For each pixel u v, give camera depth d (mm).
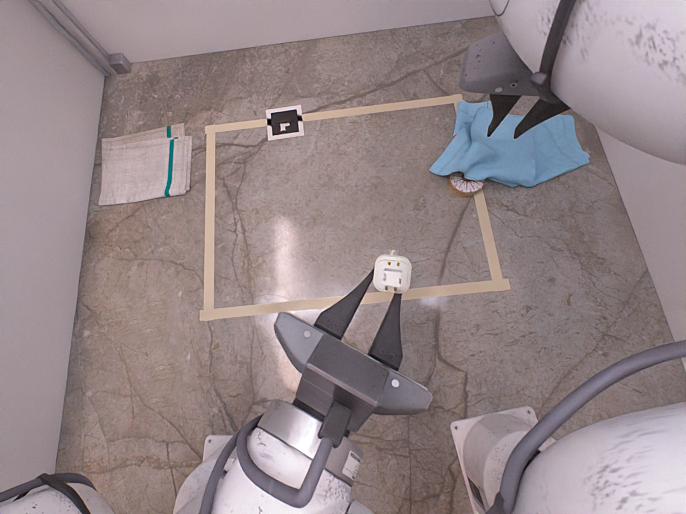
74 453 450
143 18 551
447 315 470
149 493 431
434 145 546
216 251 518
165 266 517
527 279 477
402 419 437
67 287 496
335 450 173
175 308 497
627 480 79
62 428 460
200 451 441
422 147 546
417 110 567
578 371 440
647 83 83
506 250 490
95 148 585
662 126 85
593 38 95
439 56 595
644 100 86
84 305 508
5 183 421
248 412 451
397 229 510
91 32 566
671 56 76
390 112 569
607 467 84
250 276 504
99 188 563
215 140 575
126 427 455
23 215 440
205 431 448
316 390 153
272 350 472
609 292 465
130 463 443
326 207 527
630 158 479
